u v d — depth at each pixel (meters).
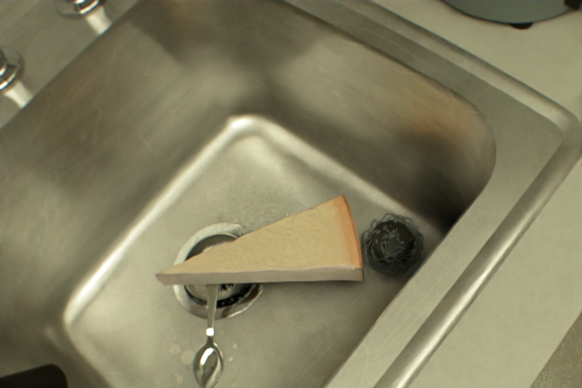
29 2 0.400
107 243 0.539
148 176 0.537
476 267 0.325
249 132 0.587
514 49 0.375
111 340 0.528
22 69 0.380
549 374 1.223
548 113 0.355
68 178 0.448
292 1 0.391
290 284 0.540
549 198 0.339
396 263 0.513
